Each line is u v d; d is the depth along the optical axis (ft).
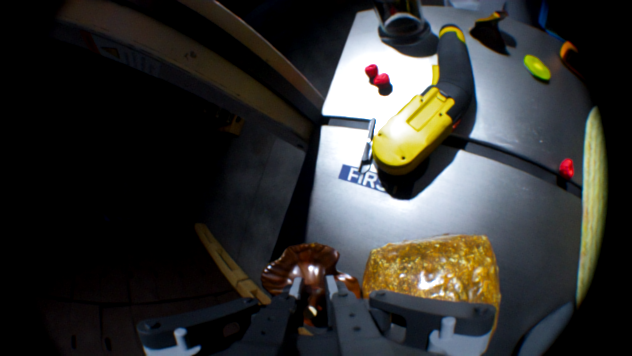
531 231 0.237
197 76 0.409
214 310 0.188
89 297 1.183
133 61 0.296
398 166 0.489
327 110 0.875
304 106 0.762
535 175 0.257
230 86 0.501
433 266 0.325
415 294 0.306
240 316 0.196
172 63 0.335
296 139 0.892
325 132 0.856
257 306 0.227
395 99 0.660
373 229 0.633
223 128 6.598
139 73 3.075
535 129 0.244
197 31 0.323
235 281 4.379
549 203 0.189
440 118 0.415
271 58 0.575
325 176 0.810
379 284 0.396
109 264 2.329
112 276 2.122
